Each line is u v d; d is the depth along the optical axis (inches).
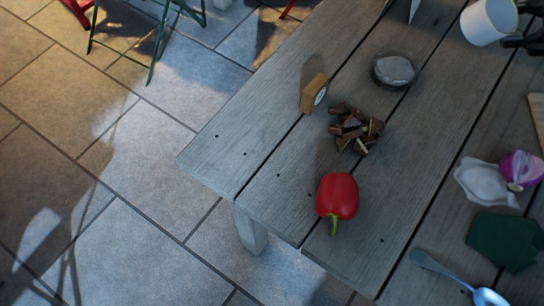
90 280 53.96
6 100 69.21
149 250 55.78
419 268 25.22
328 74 32.94
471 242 25.74
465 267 25.16
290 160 29.19
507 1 27.68
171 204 59.03
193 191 59.95
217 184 28.42
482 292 24.16
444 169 28.49
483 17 26.69
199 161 29.35
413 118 30.65
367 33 35.22
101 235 57.00
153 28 76.59
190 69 71.38
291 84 32.53
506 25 28.32
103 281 53.86
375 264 25.41
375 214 27.02
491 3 28.45
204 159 29.42
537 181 25.83
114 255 55.55
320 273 53.64
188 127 65.46
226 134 30.41
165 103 67.92
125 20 77.89
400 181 28.14
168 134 64.91
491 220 25.82
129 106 67.83
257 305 51.89
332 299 51.98
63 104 68.44
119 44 74.83
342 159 29.12
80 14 73.17
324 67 33.30
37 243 56.65
